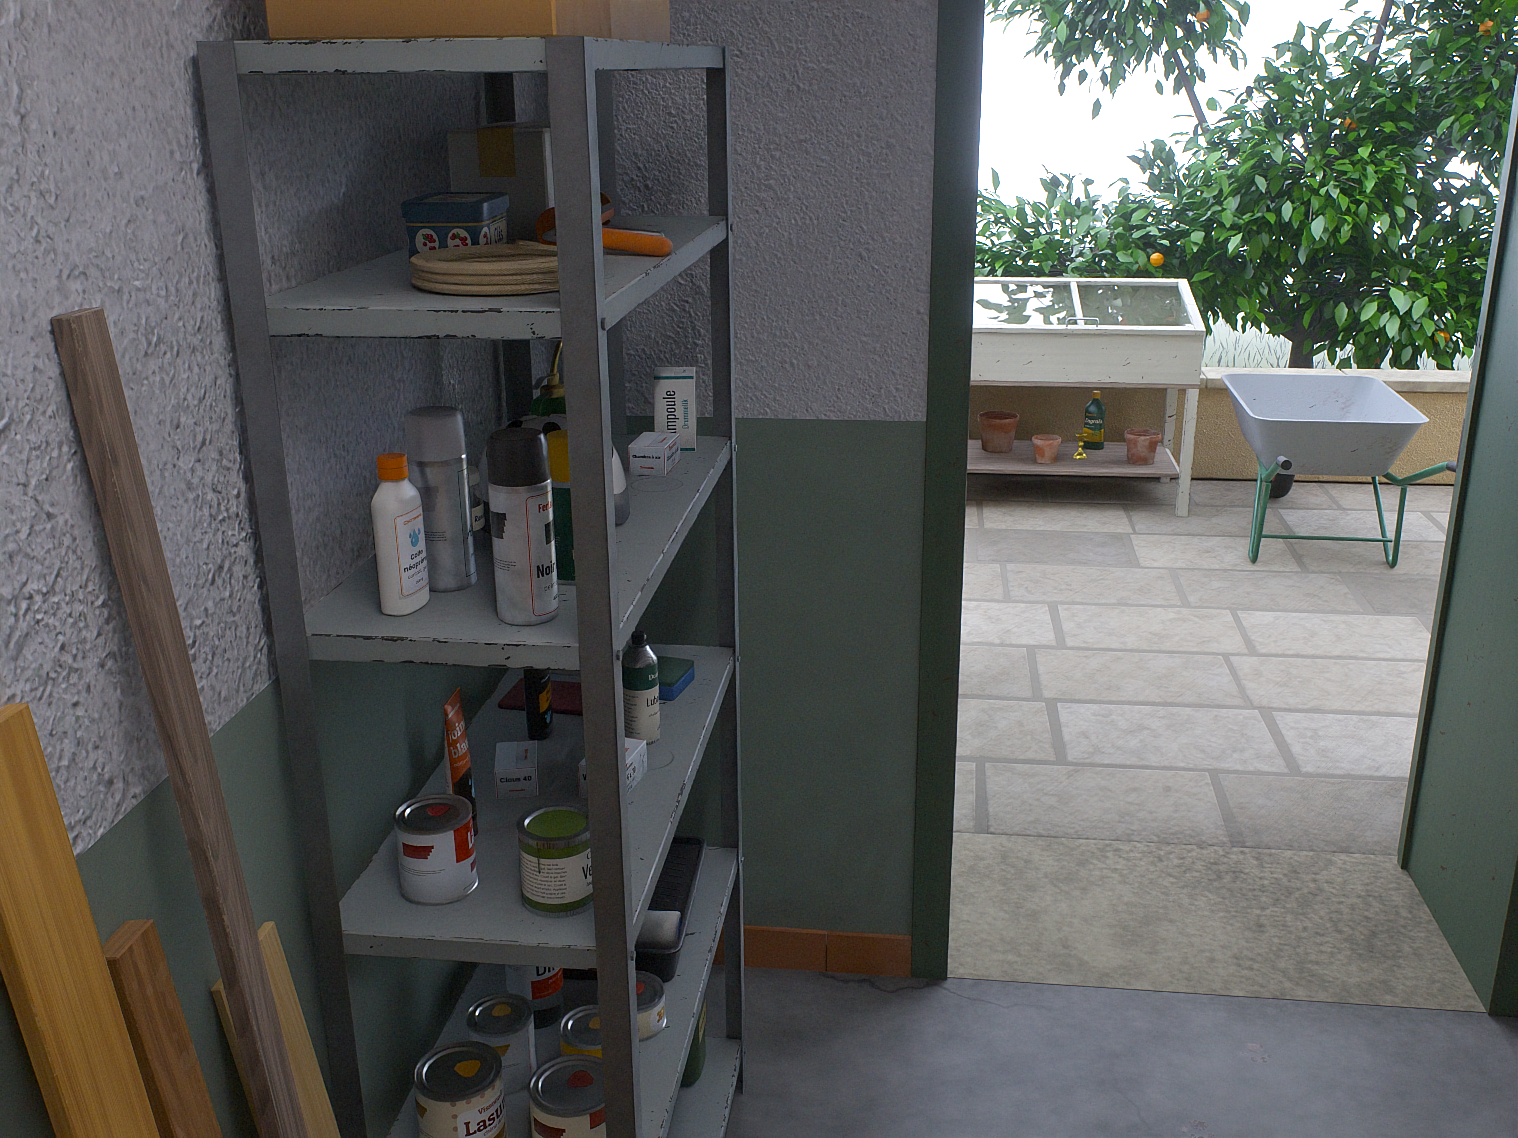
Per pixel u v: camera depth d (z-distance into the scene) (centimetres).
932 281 251.2
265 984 136.0
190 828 126.9
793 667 279.9
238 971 131.5
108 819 123.2
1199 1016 285.4
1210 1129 255.2
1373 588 515.7
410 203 161.7
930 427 259.8
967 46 238.0
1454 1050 274.9
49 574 113.9
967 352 254.6
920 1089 265.9
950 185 245.6
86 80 116.7
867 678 278.7
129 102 122.9
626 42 144.7
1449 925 307.3
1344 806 365.7
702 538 273.4
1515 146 283.0
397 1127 185.9
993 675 445.6
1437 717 318.6
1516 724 275.5
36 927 108.0
